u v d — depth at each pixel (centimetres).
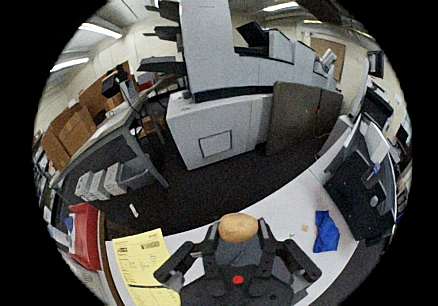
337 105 120.7
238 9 155.9
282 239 18.1
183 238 19.9
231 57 53.7
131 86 56.0
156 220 71.4
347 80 109.8
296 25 127.6
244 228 10.0
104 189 74.3
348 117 66.6
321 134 137.6
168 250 17.3
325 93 87.9
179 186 94.7
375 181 9.4
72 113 24.9
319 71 76.5
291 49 54.8
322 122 124.9
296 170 97.7
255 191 87.9
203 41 41.2
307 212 21.2
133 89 58.5
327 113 117.4
